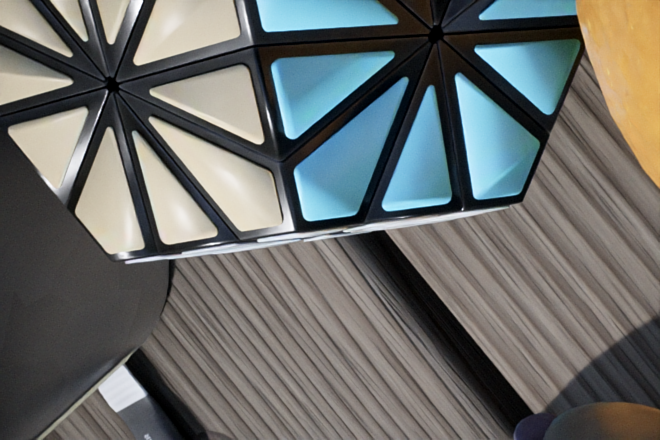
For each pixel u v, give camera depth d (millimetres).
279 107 174
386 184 185
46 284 278
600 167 244
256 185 179
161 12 174
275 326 303
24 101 194
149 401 330
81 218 199
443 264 271
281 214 180
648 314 253
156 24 175
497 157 191
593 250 253
